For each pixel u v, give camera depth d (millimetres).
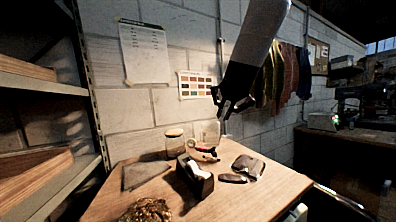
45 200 215
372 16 2015
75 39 383
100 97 432
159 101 531
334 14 2174
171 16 523
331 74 1368
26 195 225
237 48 201
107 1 417
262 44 180
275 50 649
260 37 175
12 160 297
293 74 753
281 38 925
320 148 1533
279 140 1042
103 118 442
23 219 179
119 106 462
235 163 370
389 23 2626
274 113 813
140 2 464
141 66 483
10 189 203
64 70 383
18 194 213
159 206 223
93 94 409
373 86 954
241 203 241
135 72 474
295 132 1170
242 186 287
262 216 212
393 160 1292
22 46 339
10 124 342
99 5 408
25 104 351
